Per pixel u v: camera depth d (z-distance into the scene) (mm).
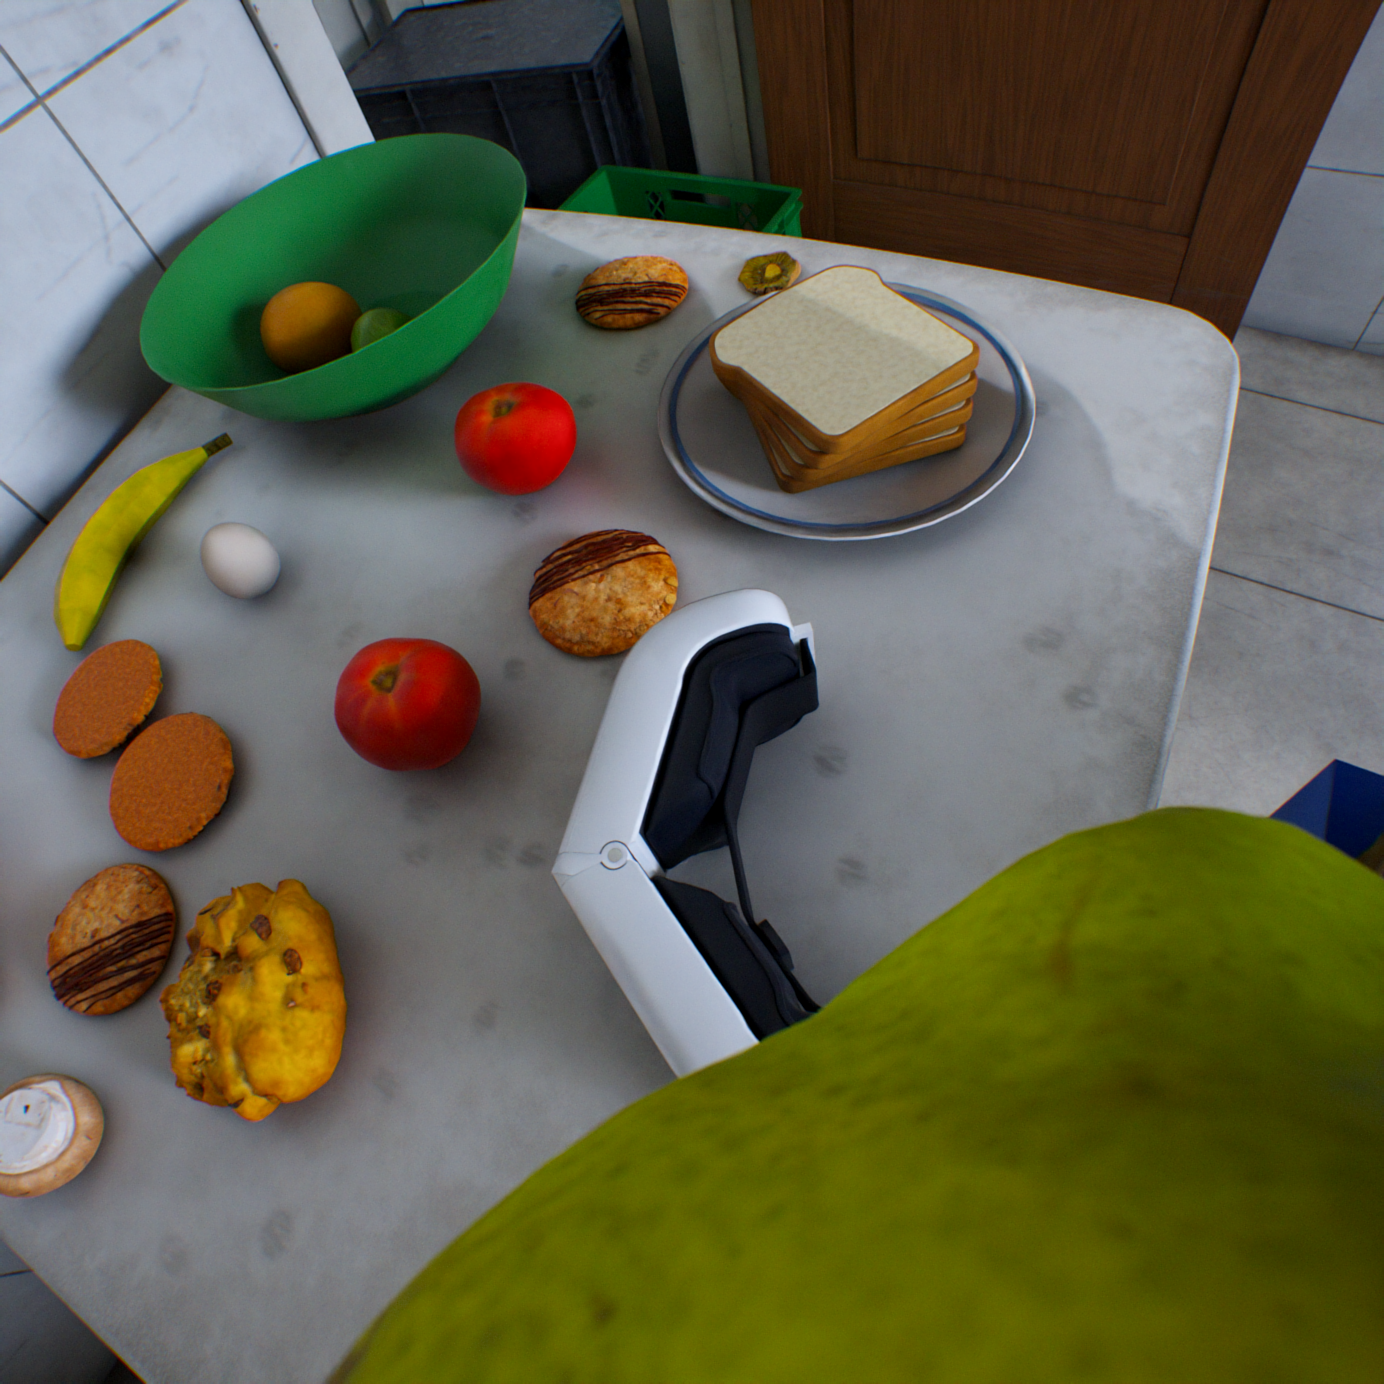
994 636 388
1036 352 471
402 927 368
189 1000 333
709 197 1575
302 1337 291
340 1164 322
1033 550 407
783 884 350
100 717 441
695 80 1371
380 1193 314
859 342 422
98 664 462
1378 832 385
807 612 411
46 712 470
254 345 566
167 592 499
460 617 446
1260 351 1356
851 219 1438
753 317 445
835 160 1356
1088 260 1292
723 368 432
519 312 569
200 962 339
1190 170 1101
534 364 538
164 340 506
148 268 587
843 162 1352
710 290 545
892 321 426
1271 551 1166
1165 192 1142
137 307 591
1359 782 363
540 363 537
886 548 422
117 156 537
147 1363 294
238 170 621
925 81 1170
